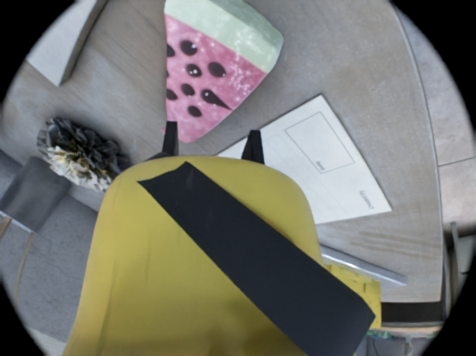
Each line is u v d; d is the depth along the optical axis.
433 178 0.156
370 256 0.301
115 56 0.144
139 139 0.218
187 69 0.115
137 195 0.054
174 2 0.087
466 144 0.902
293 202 0.063
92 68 0.157
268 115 0.155
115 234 0.051
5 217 0.292
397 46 0.095
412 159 0.149
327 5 0.091
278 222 0.055
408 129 0.131
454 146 0.946
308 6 0.094
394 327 1.332
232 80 0.114
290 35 0.108
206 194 0.051
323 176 0.189
